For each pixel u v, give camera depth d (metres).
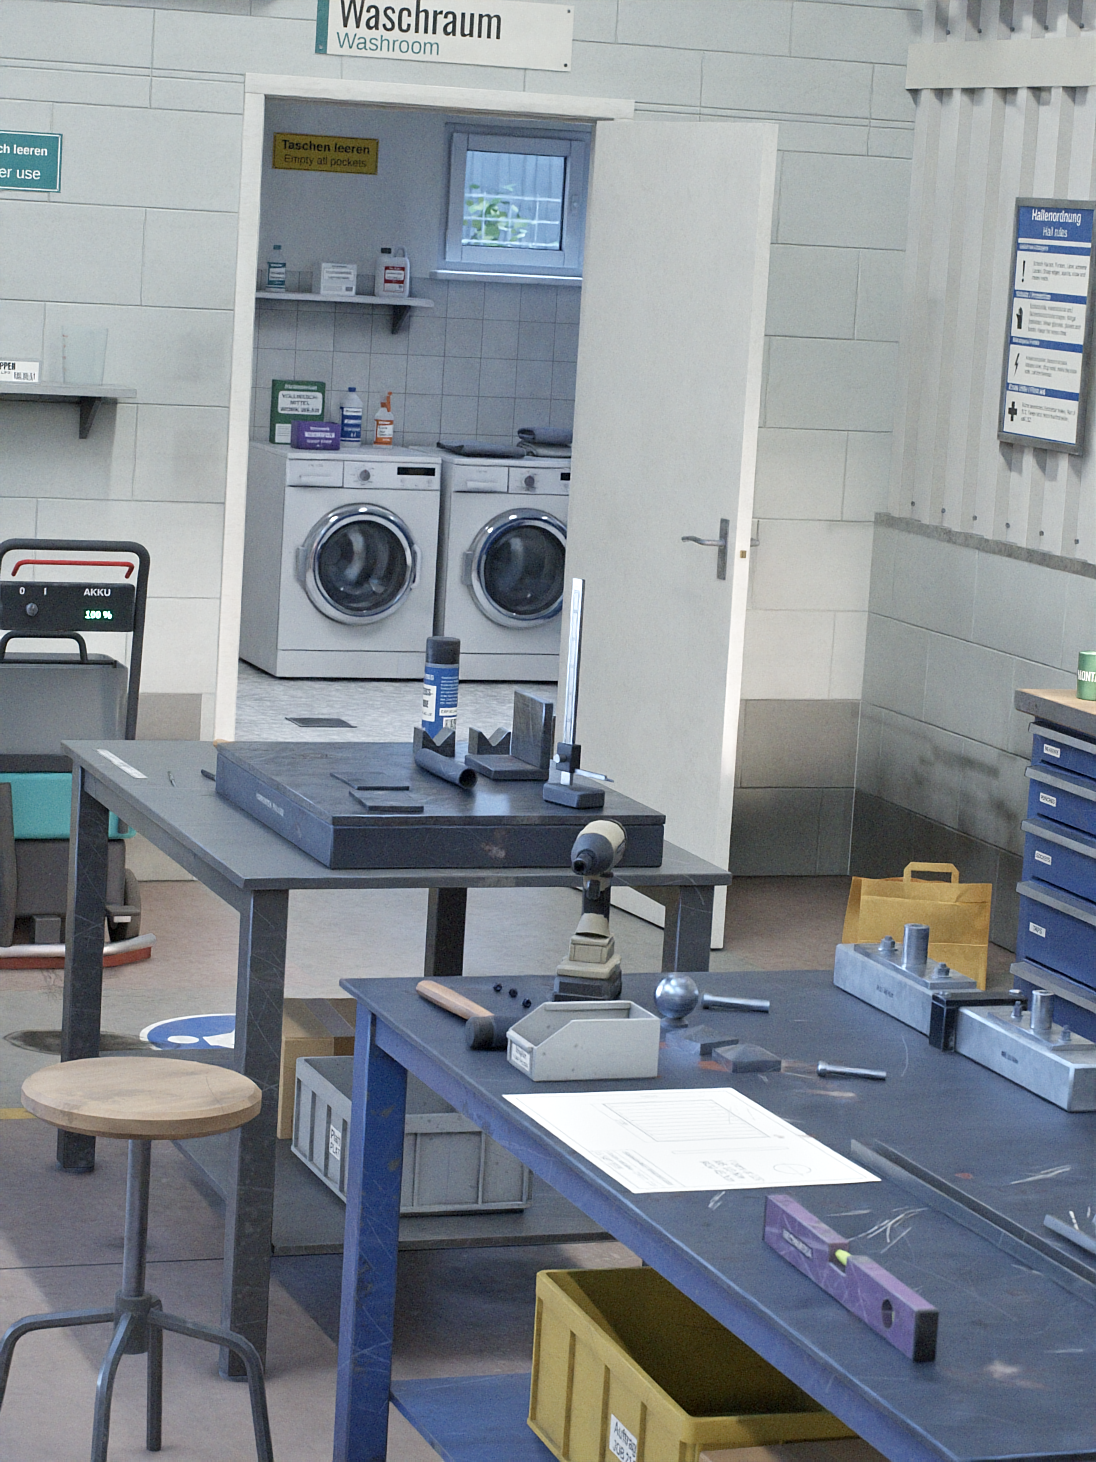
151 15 9.199
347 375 14.039
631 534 9.462
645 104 9.684
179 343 9.355
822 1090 4.454
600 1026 4.426
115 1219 6.459
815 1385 3.514
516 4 9.514
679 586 9.215
